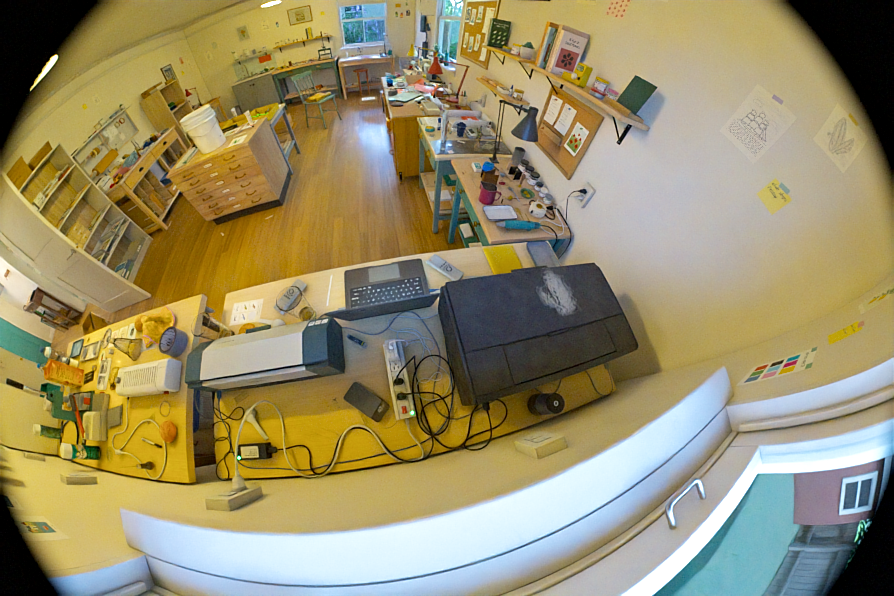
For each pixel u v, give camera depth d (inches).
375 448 24.17
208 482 18.26
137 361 20.05
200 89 85.36
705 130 13.93
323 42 101.81
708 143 14.36
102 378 17.13
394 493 14.60
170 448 16.84
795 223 7.97
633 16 12.18
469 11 44.85
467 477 15.29
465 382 21.99
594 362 23.04
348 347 28.82
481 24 43.46
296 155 96.97
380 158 96.68
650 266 28.37
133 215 56.86
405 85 76.57
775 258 11.10
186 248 68.56
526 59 32.72
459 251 36.67
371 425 25.22
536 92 38.99
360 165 93.43
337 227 76.17
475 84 62.73
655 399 17.43
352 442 24.17
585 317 25.03
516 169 51.40
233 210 70.26
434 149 52.09
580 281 27.18
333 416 25.15
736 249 15.47
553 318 24.58
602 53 20.67
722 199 15.46
